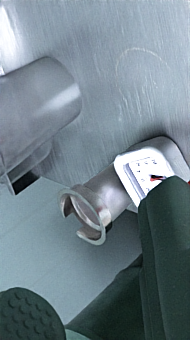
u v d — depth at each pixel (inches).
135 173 21.13
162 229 3.64
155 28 16.83
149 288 3.35
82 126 23.86
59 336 5.27
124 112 20.82
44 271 34.35
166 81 17.92
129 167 21.13
